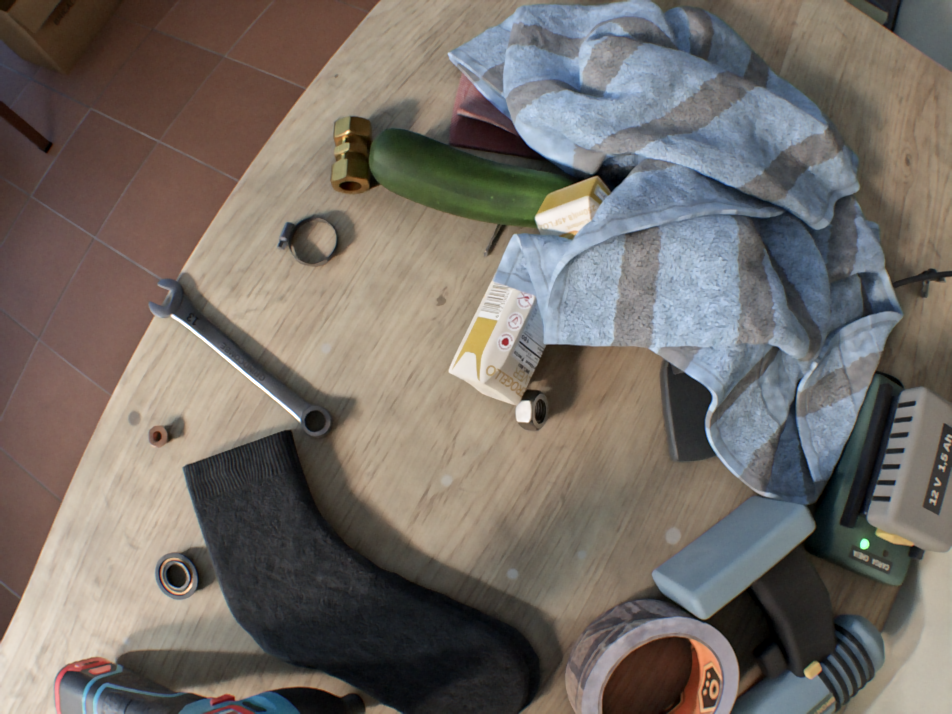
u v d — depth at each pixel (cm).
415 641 36.3
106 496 38.1
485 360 36.2
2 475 119.0
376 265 41.9
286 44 141.3
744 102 38.2
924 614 36.5
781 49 47.9
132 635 36.5
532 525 39.7
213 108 137.2
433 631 36.5
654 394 41.6
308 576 36.6
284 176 42.7
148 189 132.8
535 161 44.0
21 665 35.3
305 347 40.7
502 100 43.3
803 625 34.6
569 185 38.8
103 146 134.2
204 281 41.1
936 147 47.6
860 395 39.6
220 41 140.8
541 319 37.9
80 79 137.2
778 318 32.9
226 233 41.7
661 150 35.8
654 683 38.2
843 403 40.1
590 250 33.7
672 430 39.5
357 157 40.8
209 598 37.5
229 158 135.1
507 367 36.6
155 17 141.6
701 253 33.6
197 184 133.6
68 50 133.0
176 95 137.4
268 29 142.0
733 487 40.8
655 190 34.7
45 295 126.9
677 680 38.3
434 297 41.8
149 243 130.6
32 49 127.5
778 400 39.5
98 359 125.4
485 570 39.0
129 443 38.8
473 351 37.0
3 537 116.4
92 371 124.8
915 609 37.6
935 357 43.7
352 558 36.9
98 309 127.3
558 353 41.7
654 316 34.9
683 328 34.1
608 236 32.8
